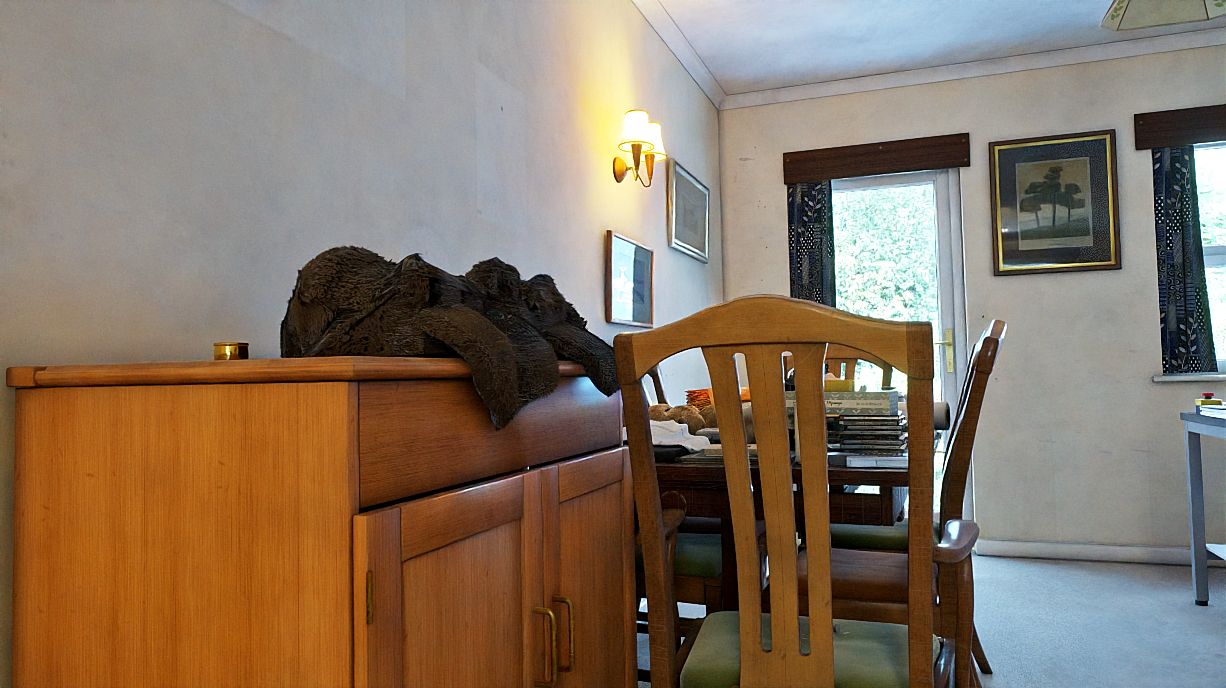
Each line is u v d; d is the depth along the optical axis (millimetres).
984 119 4318
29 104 1058
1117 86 4114
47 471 987
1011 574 3839
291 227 1494
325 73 1595
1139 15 2778
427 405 977
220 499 895
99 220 1143
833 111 4584
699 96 4395
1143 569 3880
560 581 1275
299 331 1158
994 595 3492
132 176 1194
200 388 910
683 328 1232
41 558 985
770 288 4668
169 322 1244
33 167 1060
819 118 4609
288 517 863
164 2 1256
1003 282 4259
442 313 1052
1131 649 2796
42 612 981
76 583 964
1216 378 3902
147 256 1212
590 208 2867
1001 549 4204
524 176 2392
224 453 895
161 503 923
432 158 1939
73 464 972
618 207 3137
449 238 1996
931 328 1128
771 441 1251
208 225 1319
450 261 1997
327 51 1603
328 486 847
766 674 1300
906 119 4451
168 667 911
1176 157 4026
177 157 1268
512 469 1172
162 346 1231
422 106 1907
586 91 2872
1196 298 4021
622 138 3012
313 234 1547
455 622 990
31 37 1064
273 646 864
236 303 1367
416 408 956
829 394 1838
